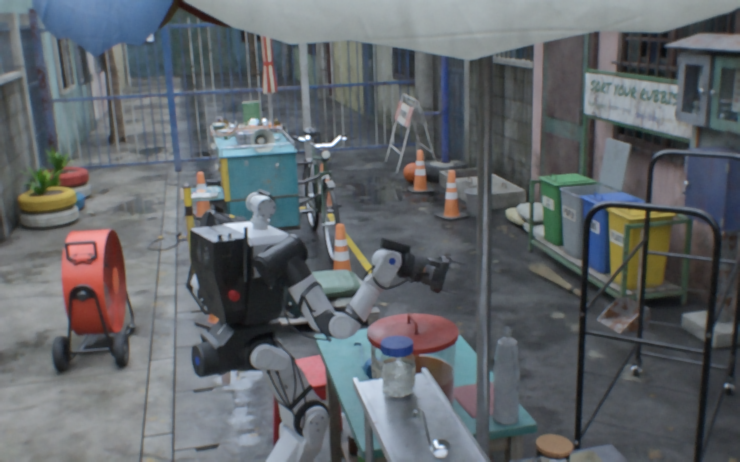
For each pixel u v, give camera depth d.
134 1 1.119
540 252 6.572
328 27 0.979
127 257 6.798
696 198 4.465
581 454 2.087
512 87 8.205
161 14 1.047
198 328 5.207
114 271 4.857
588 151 6.648
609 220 5.371
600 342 4.794
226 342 2.567
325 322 2.407
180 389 4.364
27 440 3.885
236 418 4.076
